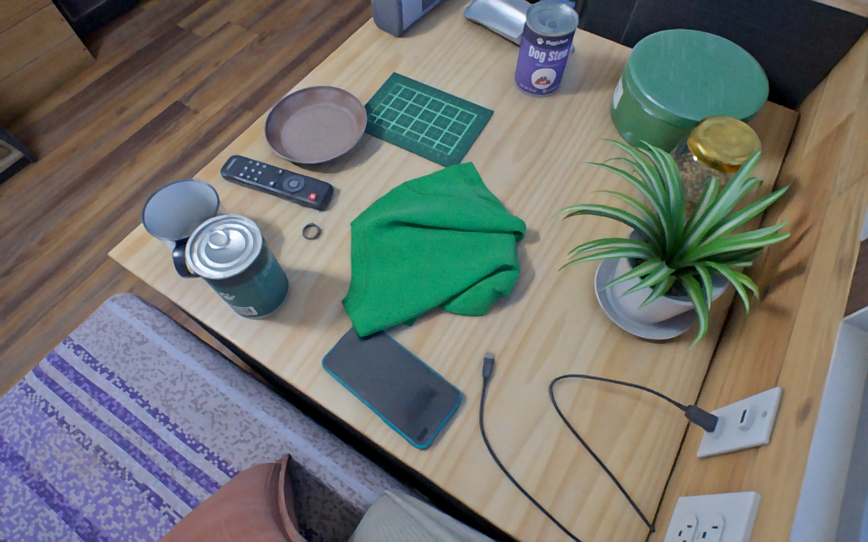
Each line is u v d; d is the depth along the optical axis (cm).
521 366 53.1
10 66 144.2
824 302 38.3
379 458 93.3
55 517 57.8
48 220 133.0
